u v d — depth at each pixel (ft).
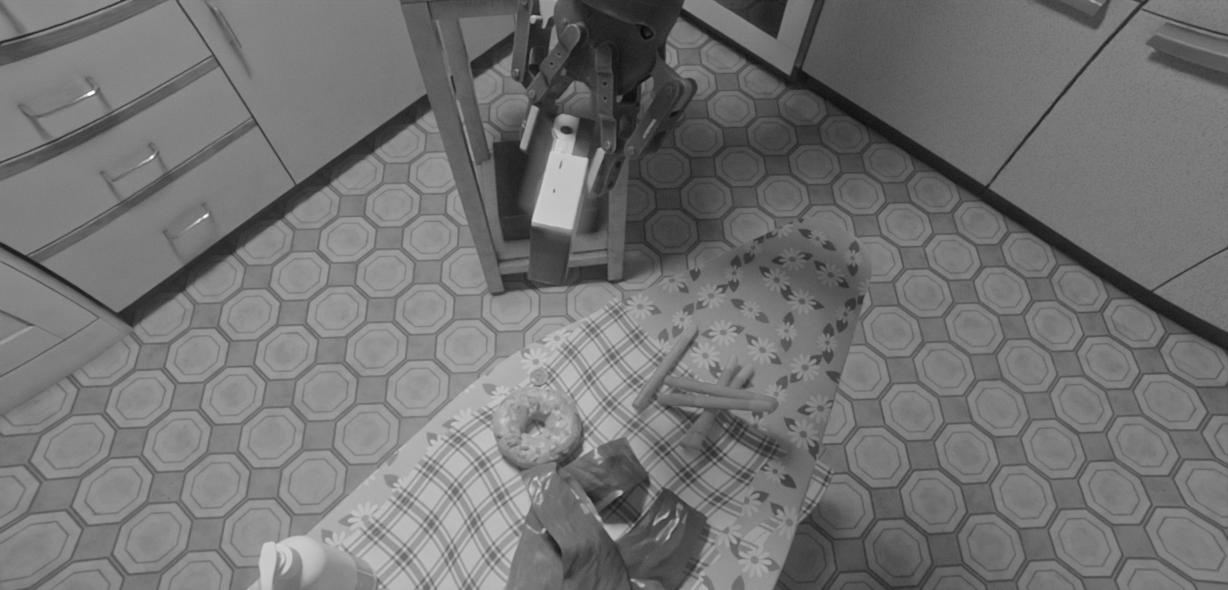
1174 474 5.313
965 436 5.395
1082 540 5.069
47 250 4.579
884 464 5.279
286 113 5.297
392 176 6.321
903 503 5.153
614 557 2.058
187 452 5.164
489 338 5.642
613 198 4.789
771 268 2.662
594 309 5.786
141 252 5.090
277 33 4.809
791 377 2.466
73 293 4.981
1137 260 5.443
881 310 5.861
